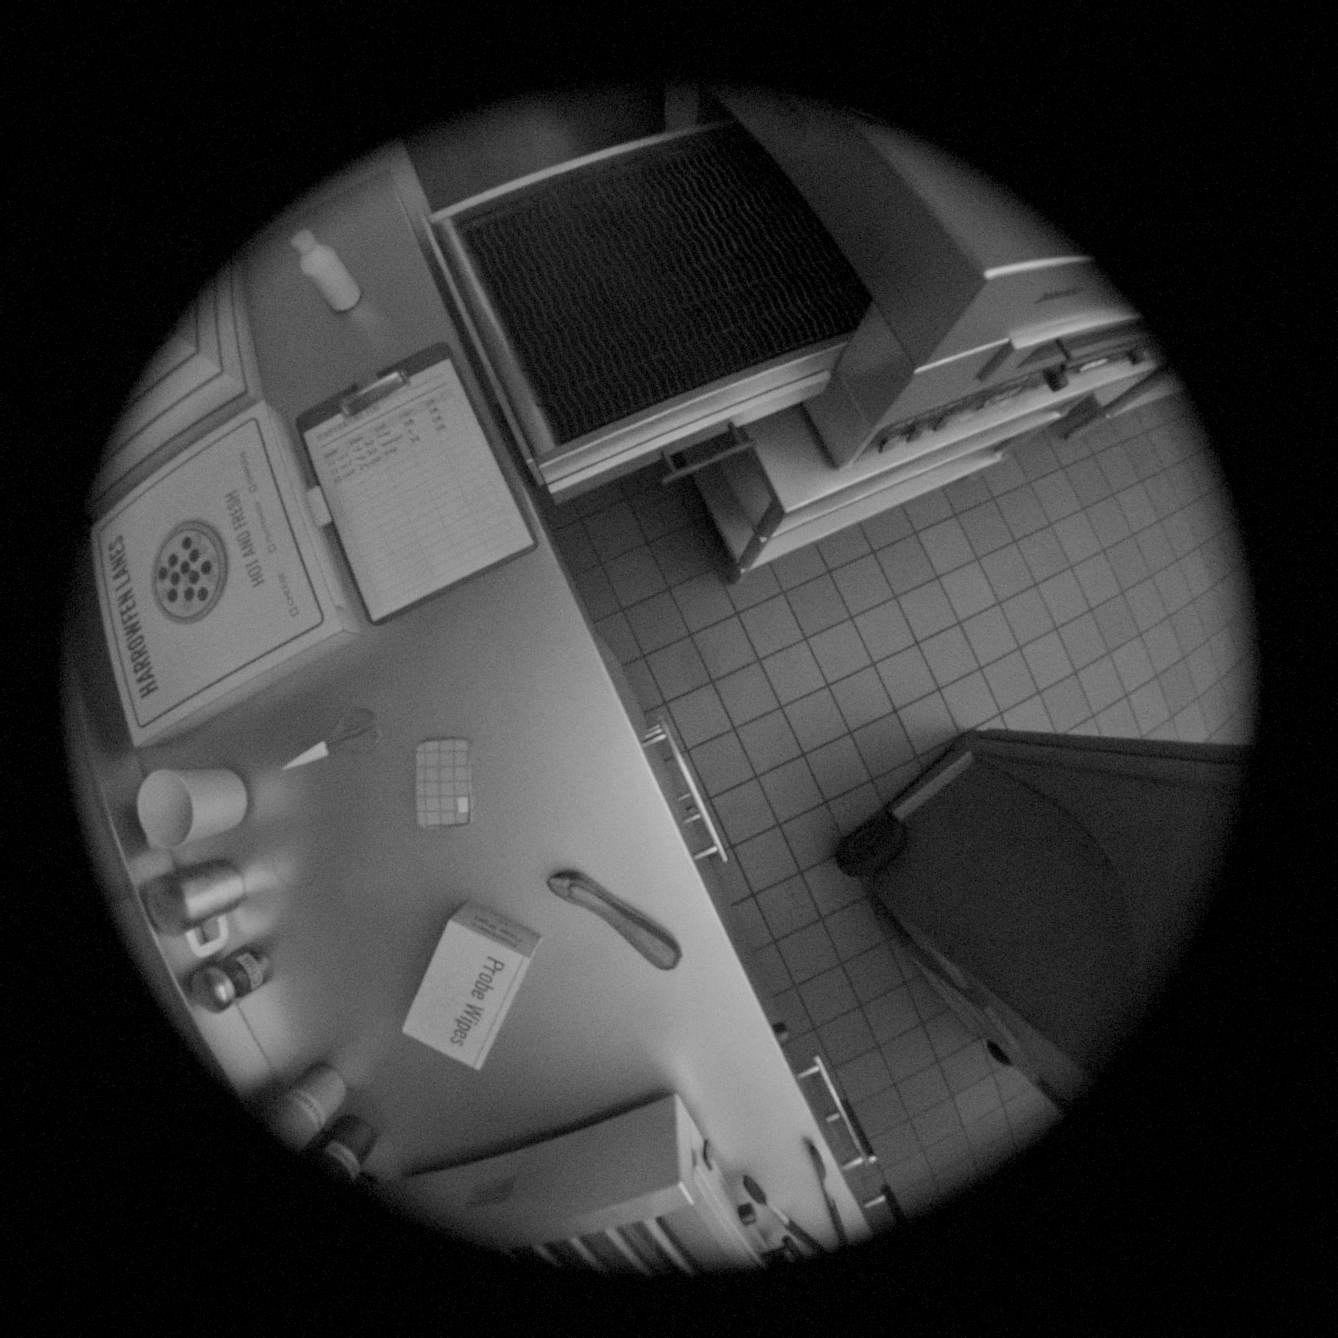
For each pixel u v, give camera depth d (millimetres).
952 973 1099
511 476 628
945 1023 1451
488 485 624
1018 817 1047
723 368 640
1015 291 438
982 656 1524
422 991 530
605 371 638
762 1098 581
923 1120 1429
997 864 975
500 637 616
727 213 689
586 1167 490
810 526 1362
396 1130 575
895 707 1513
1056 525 1552
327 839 599
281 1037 581
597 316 677
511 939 553
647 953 558
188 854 596
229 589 569
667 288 680
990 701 1515
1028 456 1567
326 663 613
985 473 1561
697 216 655
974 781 1302
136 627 565
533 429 636
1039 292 453
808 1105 584
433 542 619
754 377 632
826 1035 1449
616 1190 443
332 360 639
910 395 611
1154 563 1548
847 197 495
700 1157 502
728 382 631
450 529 620
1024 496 1558
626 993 589
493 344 644
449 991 530
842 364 668
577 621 617
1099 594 1539
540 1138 576
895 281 503
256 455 580
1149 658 1527
